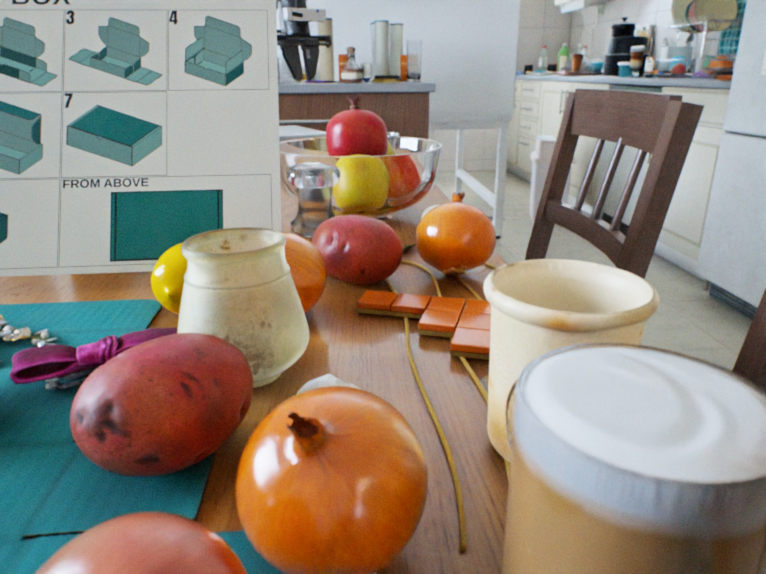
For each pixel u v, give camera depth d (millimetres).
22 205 553
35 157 560
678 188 2792
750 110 2154
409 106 2341
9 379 391
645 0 4091
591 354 200
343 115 769
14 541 256
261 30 594
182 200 565
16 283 578
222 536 258
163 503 277
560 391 178
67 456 312
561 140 1221
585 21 5070
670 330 2233
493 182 5195
